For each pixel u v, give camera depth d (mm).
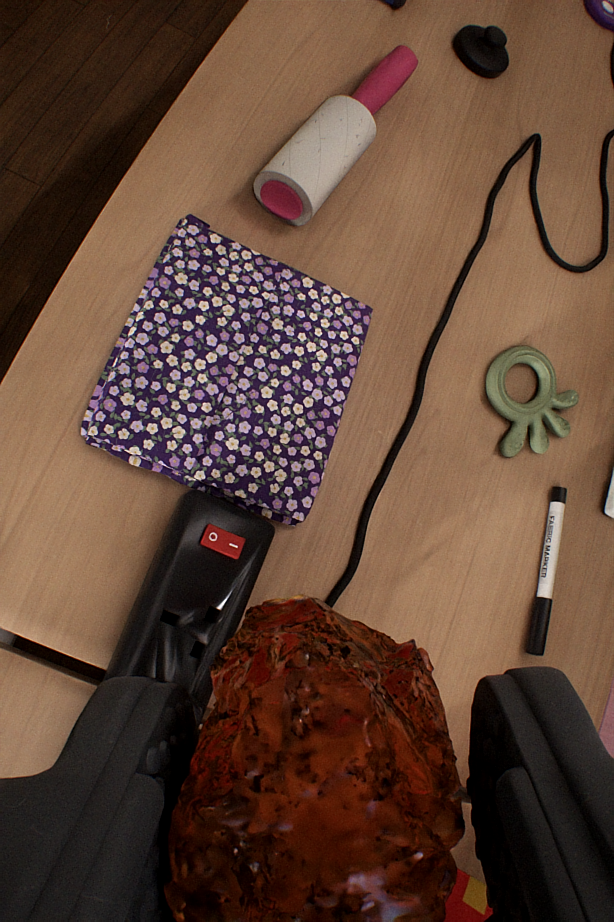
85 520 390
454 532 490
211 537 382
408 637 462
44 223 1129
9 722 354
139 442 392
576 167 616
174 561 376
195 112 459
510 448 508
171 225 439
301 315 449
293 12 511
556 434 536
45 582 375
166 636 367
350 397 473
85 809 57
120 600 391
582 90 647
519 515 517
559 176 603
